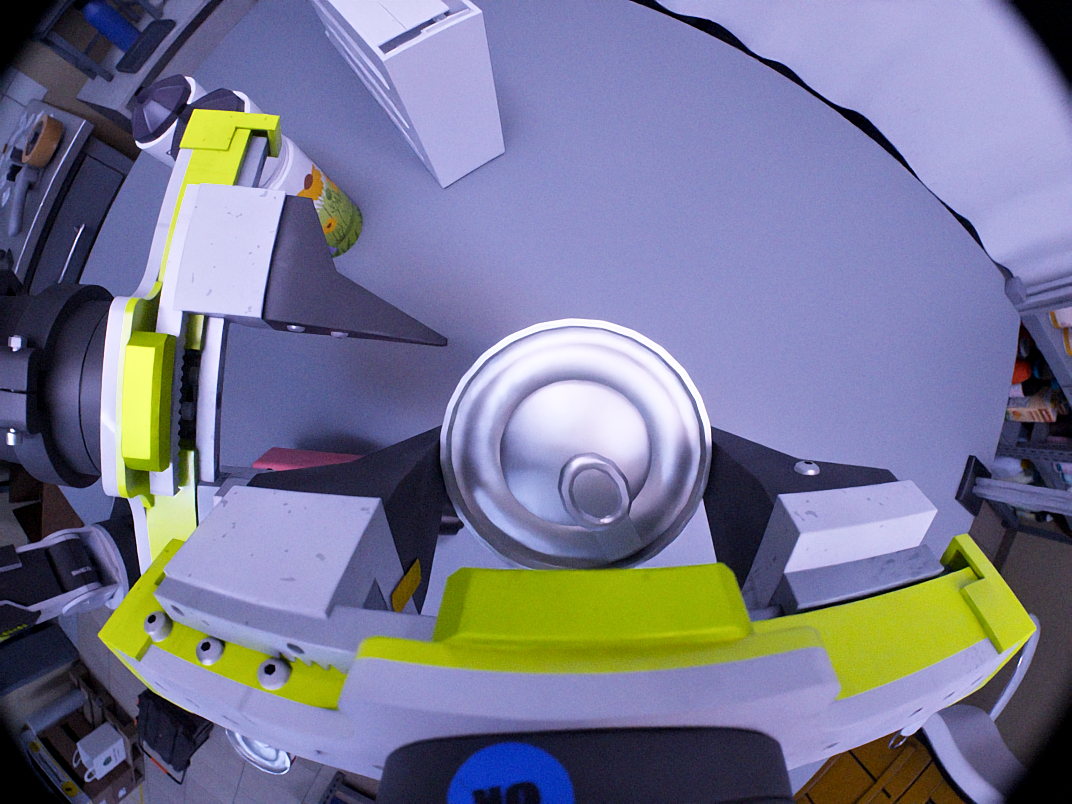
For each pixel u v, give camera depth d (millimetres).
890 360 356
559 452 118
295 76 378
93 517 379
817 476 80
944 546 349
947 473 351
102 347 76
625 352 112
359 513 73
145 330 86
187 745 972
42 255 443
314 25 380
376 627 53
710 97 365
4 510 790
